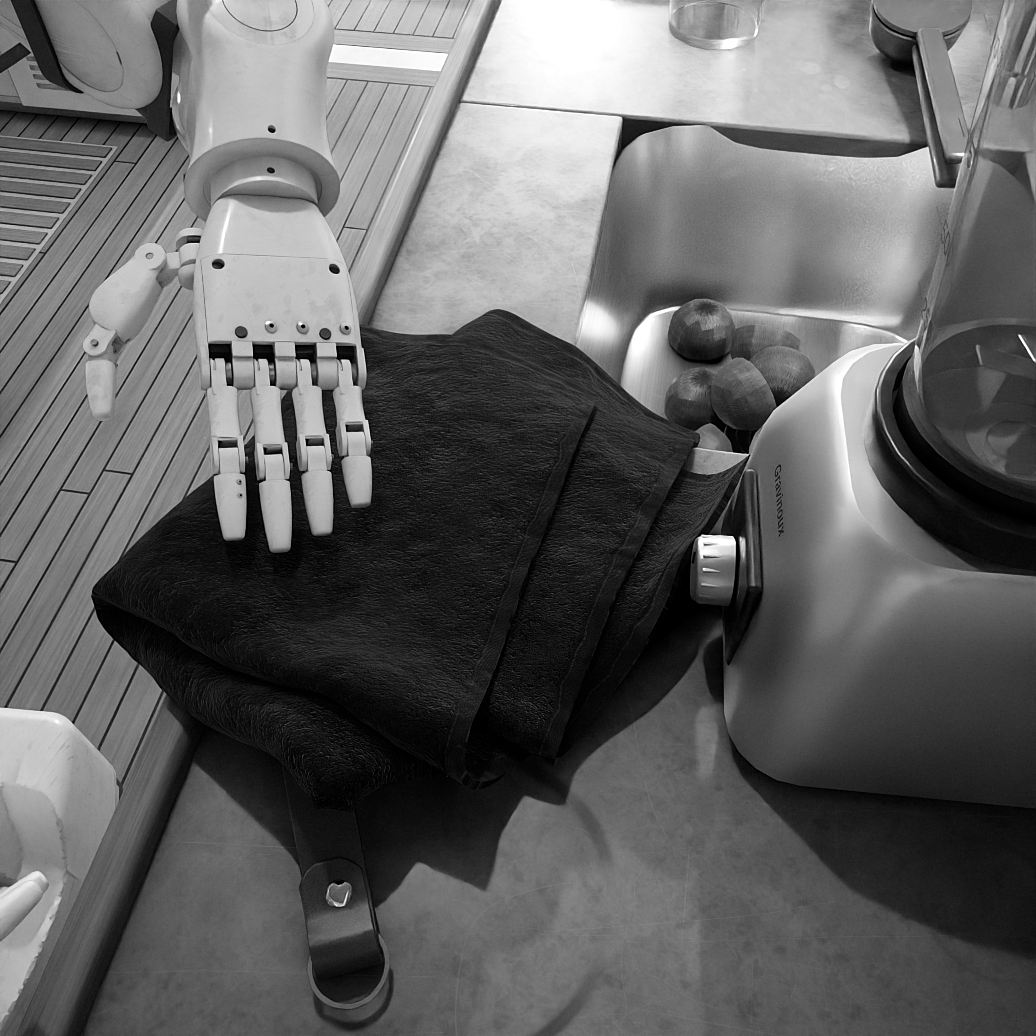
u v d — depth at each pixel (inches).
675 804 17.61
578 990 15.76
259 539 19.03
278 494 18.45
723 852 17.08
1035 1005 15.57
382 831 17.36
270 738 16.23
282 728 16.15
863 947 16.12
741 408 29.50
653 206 32.67
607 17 35.16
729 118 31.11
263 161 19.79
